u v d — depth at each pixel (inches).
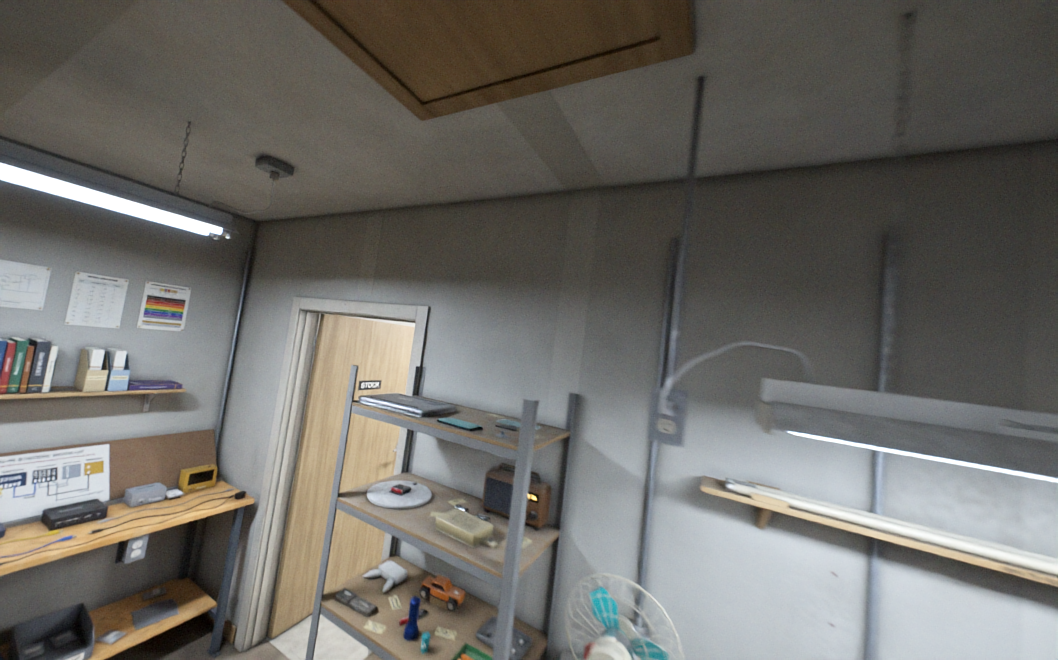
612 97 38.38
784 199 47.09
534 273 62.60
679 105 38.37
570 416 56.63
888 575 38.85
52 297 75.27
